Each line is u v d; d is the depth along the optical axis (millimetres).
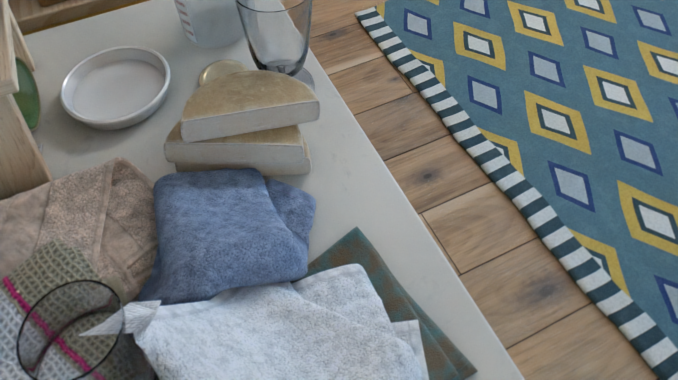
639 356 1361
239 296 537
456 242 1569
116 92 770
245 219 586
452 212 1633
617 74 1982
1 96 571
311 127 732
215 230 565
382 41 2111
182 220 579
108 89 774
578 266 1505
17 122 608
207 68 794
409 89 1960
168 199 607
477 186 1690
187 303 493
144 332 418
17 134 616
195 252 541
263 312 522
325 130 728
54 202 618
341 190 667
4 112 595
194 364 426
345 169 687
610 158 1743
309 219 629
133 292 566
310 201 645
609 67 2006
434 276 594
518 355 1367
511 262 1527
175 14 890
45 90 785
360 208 650
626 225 1589
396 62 2036
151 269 583
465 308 571
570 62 2026
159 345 421
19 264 554
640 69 1996
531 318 1426
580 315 1429
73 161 702
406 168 1738
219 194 622
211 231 564
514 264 1523
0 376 500
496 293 1471
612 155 1750
